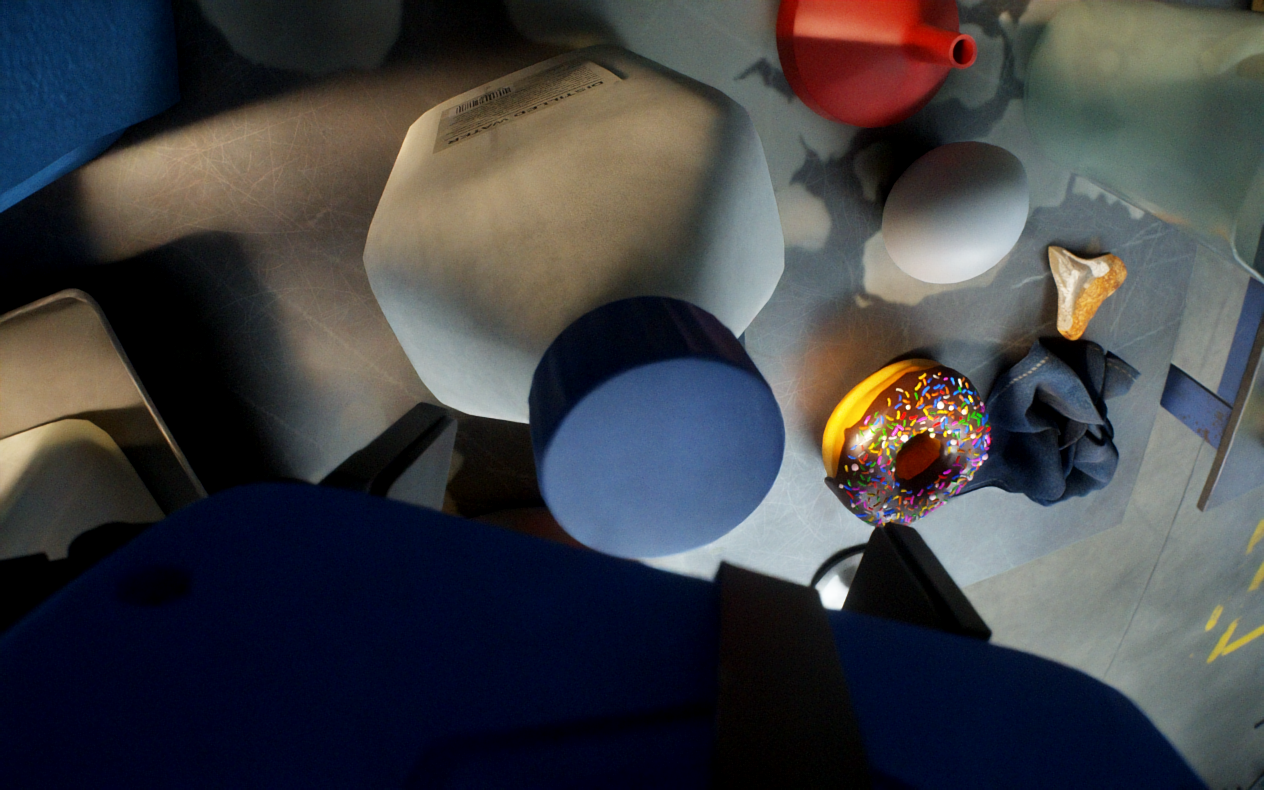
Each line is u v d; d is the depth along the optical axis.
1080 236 0.379
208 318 0.315
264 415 0.348
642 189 0.140
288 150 0.283
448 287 0.144
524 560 0.059
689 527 0.113
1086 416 0.393
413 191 0.168
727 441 0.105
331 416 0.355
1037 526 0.518
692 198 0.139
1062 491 0.414
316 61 0.266
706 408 0.102
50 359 0.302
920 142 0.332
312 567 0.050
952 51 0.234
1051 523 0.520
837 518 0.463
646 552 0.115
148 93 0.227
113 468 0.319
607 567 0.061
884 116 0.302
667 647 0.051
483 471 0.391
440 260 0.147
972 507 0.487
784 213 0.341
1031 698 0.055
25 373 0.302
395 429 0.112
